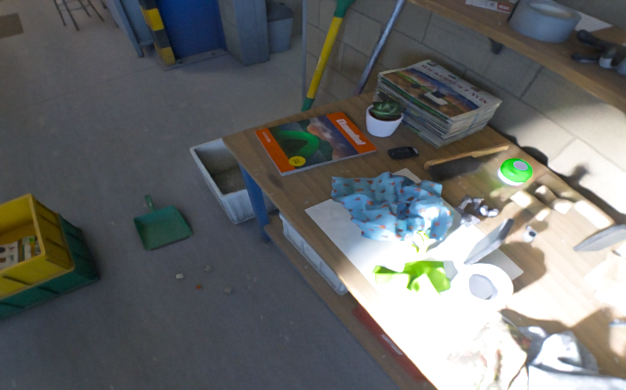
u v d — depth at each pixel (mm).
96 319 1377
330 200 834
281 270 1574
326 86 1763
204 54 2685
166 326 1384
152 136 2082
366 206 771
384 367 1132
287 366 1307
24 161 1932
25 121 2168
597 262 746
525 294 696
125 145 2030
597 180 830
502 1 617
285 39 2637
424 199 808
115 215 1718
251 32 2326
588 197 881
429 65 990
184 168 1927
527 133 947
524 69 831
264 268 1577
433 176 868
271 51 2694
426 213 761
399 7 966
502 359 593
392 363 1141
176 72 2531
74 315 1379
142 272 1533
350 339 1387
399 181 831
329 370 1303
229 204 1533
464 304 661
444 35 976
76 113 2220
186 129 2126
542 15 470
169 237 1647
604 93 434
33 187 1809
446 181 885
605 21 599
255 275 1554
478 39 889
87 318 1376
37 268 1184
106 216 1711
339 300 1287
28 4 3550
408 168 907
